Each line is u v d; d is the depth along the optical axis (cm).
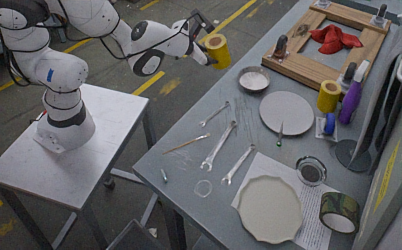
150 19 336.6
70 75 92.7
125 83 256.8
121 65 275.0
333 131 113.0
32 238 127.7
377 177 76.1
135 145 209.2
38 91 248.2
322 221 91.3
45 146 111.8
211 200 98.6
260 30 322.3
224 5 363.3
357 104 118.5
